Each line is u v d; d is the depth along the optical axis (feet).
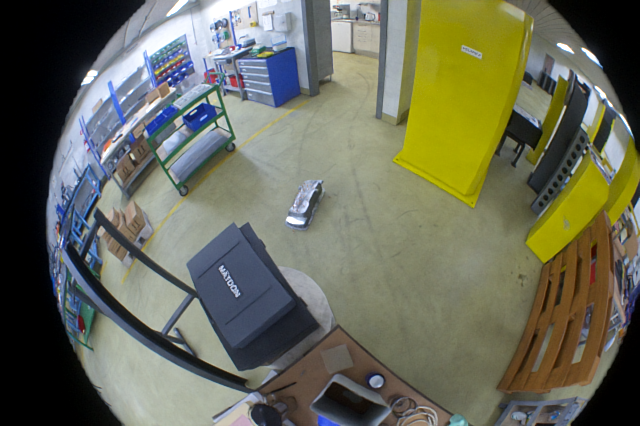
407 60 5.973
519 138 6.373
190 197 6.674
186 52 9.053
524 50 2.171
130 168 6.678
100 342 3.176
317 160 7.208
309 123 8.298
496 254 5.441
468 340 4.356
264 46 7.699
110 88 4.797
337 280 5.276
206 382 3.763
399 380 2.359
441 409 2.047
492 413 3.090
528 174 7.093
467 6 2.157
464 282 5.116
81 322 2.514
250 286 2.564
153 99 6.254
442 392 3.746
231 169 7.205
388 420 2.044
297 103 9.207
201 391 3.584
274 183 6.776
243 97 9.743
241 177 6.978
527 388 2.401
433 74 4.236
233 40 8.553
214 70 11.470
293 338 2.545
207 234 5.924
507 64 2.740
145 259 2.557
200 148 6.934
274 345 2.463
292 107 9.038
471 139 4.904
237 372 4.045
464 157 5.449
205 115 6.287
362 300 5.026
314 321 2.637
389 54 5.867
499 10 1.708
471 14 2.289
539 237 4.934
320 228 5.969
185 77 10.199
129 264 5.202
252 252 2.791
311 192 6.061
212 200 6.550
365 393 1.835
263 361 2.566
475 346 4.249
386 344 4.490
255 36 7.870
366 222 6.034
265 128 8.303
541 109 11.456
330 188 6.615
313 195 6.094
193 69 10.766
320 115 8.571
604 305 1.341
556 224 4.170
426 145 6.048
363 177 6.805
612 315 2.932
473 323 4.560
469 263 5.363
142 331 2.103
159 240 5.822
